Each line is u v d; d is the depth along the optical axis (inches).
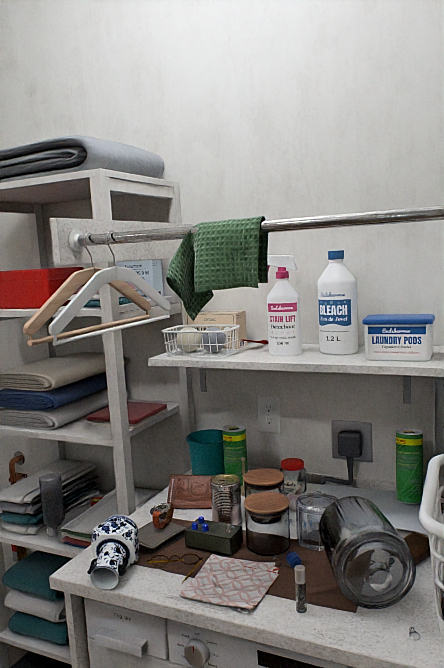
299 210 63.95
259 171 65.29
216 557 49.75
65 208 77.85
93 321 78.61
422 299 59.72
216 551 50.50
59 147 60.83
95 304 61.18
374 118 59.14
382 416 63.33
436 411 60.61
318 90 61.15
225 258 43.65
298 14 60.89
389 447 63.50
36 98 77.24
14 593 72.67
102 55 71.89
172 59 67.88
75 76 74.06
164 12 67.44
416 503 57.30
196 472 66.39
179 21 66.80
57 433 63.90
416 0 55.89
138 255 59.30
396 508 57.28
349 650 37.65
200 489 60.61
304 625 40.37
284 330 58.54
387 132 58.80
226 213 67.79
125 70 70.80
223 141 66.63
